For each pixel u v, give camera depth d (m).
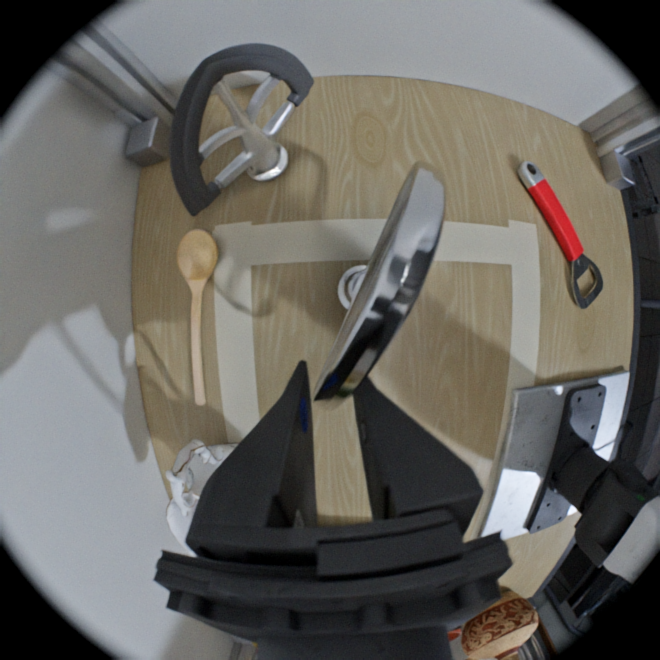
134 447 0.228
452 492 0.052
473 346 0.236
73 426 0.151
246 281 0.237
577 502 0.173
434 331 0.236
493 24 0.099
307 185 0.227
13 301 0.097
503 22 0.091
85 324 0.177
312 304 0.237
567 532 0.259
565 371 0.234
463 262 0.228
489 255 0.226
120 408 0.217
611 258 0.217
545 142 0.207
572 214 0.216
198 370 0.239
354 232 0.229
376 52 0.172
